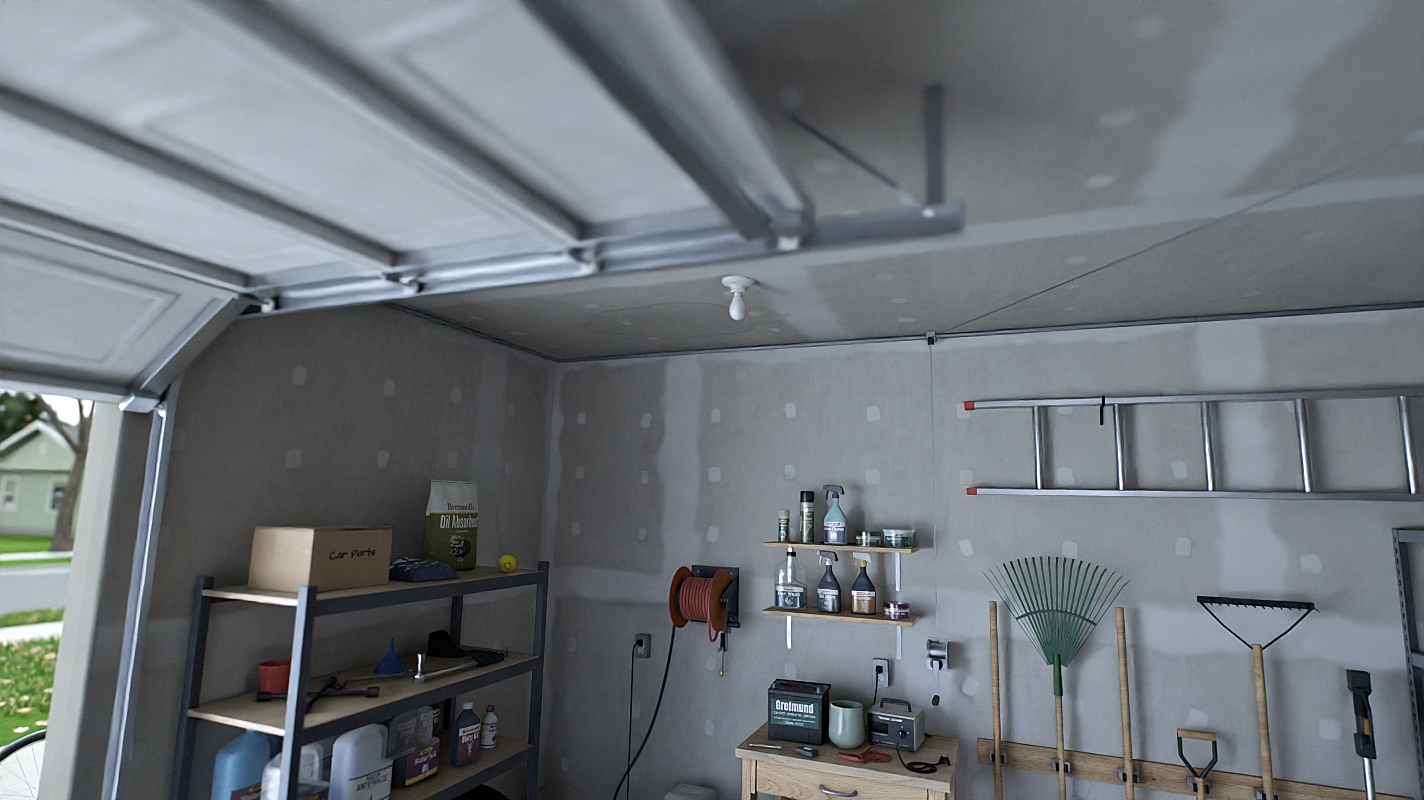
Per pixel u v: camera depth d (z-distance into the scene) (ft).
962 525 10.469
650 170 4.196
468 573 9.718
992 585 10.203
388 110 3.479
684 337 11.619
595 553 12.759
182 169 4.260
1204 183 5.813
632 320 10.619
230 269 6.243
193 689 7.304
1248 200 6.104
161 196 4.735
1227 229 6.732
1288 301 8.911
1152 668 9.333
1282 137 5.084
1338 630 8.663
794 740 9.730
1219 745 8.952
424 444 10.544
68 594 6.906
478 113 3.622
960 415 10.694
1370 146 5.179
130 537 6.987
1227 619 9.099
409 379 10.321
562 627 12.806
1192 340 9.678
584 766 12.259
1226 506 9.270
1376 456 8.757
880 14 3.923
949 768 8.895
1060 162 5.527
